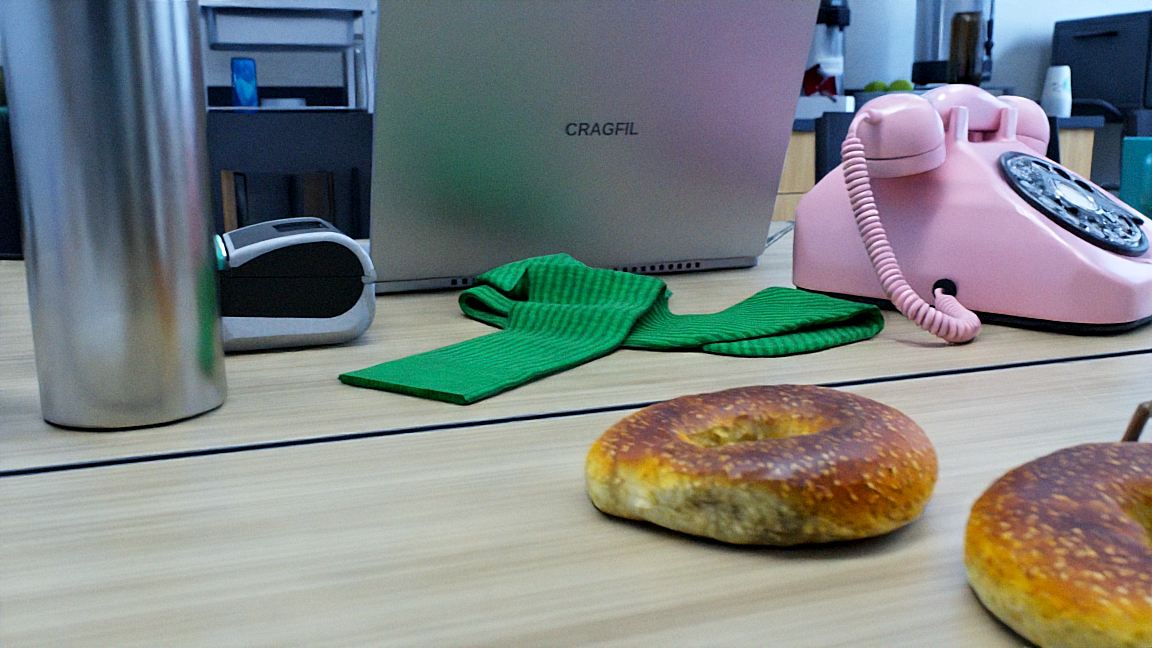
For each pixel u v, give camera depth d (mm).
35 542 301
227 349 541
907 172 613
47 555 291
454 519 316
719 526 291
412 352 545
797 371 498
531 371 479
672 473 299
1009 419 417
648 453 311
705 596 264
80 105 383
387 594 266
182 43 403
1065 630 223
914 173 614
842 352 538
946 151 646
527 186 725
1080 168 2989
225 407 442
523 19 666
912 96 618
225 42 2221
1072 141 2962
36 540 302
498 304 621
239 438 398
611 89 715
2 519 318
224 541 300
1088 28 3271
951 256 616
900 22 3278
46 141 386
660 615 254
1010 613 239
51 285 398
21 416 430
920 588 268
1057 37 3391
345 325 554
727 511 291
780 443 299
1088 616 219
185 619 253
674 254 805
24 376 498
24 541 301
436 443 391
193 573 279
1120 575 222
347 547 296
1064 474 268
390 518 317
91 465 372
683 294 720
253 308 537
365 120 1379
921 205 634
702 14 716
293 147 1346
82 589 270
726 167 785
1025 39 3455
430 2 638
